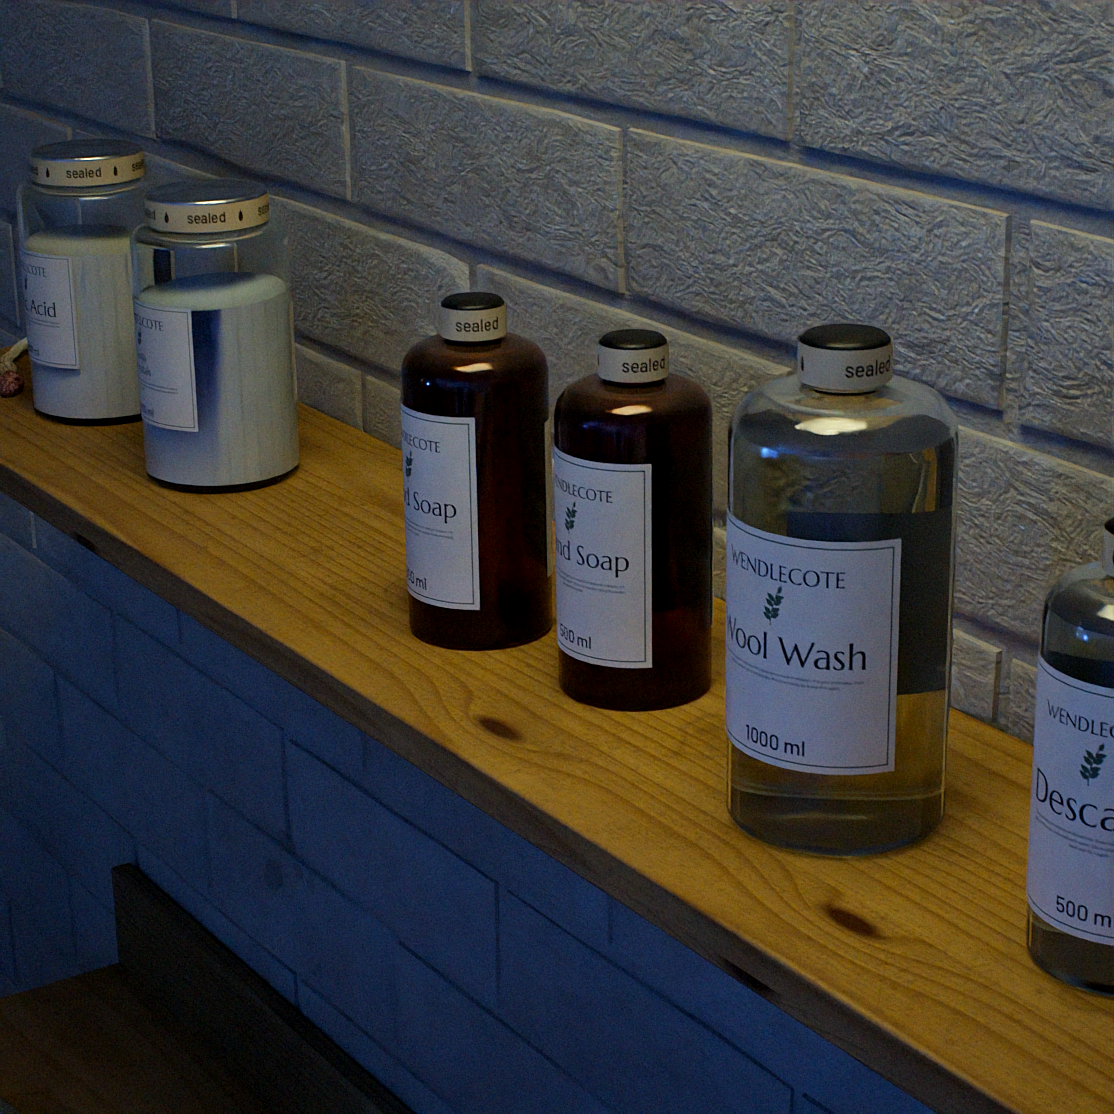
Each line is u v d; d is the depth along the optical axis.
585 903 1.511
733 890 1.004
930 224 1.130
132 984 2.131
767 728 1.021
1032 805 0.929
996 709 1.161
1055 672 0.896
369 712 1.205
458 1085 1.701
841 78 1.163
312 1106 1.869
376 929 1.768
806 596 0.992
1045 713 0.907
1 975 2.538
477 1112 1.685
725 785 1.099
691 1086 1.447
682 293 1.303
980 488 1.137
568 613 1.181
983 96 1.086
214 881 2.001
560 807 1.080
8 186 2.093
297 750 1.820
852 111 1.161
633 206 1.326
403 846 1.703
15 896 2.443
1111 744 0.884
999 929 0.968
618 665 1.171
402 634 1.280
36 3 1.968
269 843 1.894
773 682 1.012
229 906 1.997
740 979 0.974
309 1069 1.860
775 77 1.206
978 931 0.967
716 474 1.309
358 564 1.383
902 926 0.972
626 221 1.342
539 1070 1.599
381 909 1.751
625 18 1.301
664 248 1.309
